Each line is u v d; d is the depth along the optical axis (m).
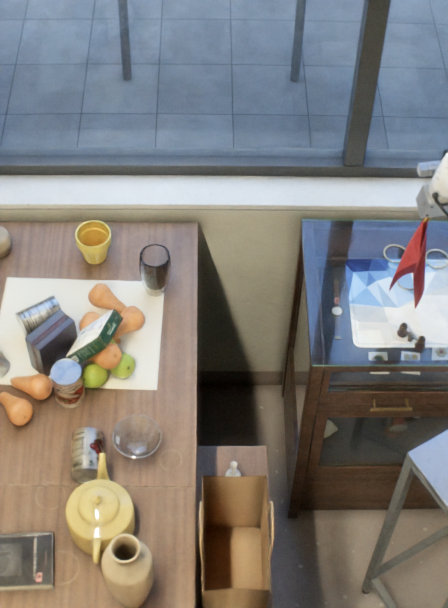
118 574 2.190
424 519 3.532
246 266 3.301
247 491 2.588
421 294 2.798
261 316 3.514
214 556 2.709
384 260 2.998
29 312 2.787
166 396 2.732
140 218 3.115
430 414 2.992
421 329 2.853
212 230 3.162
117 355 2.681
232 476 2.788
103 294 2.854
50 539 2.447
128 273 2.978
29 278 2.959
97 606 2.379
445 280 2.959
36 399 2.716
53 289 2.936
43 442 2.639
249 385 3.848
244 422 3.753
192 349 2.824
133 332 2.853
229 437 3.714
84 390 2.713
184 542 2.483
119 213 3.096
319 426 3.036
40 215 3.098
